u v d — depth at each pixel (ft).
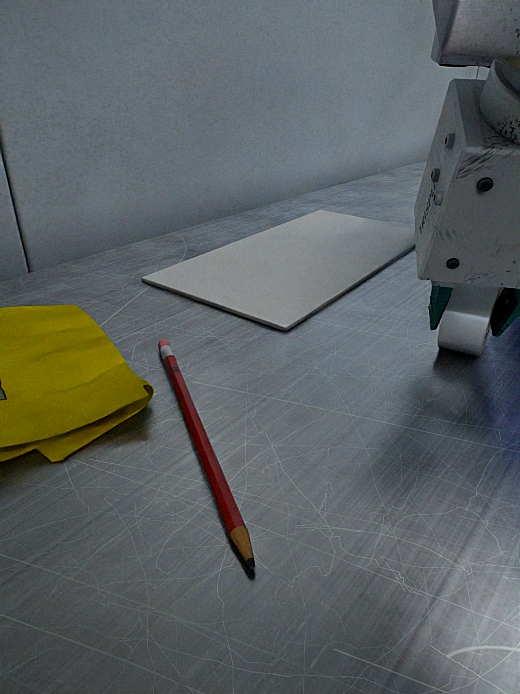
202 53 1.771
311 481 0.720
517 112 0.605
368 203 2.219
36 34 1.334
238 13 1.836
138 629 0.528
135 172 1.718
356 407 0.879
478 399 0.905
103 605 0.551
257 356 1.030
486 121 0.663
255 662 0.500
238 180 2.132
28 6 1.298
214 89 1.867
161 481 0.716
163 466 0.743
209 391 0.917
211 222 1.915
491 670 0.496
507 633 0.529
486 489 0.711
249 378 0.957
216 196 2.061
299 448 0.782
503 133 0.634
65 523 0.649
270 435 0.809
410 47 2.884
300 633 0.526
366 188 2.498
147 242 1.688
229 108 1.956
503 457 0.770
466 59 0.843
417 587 0.575
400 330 1.141
